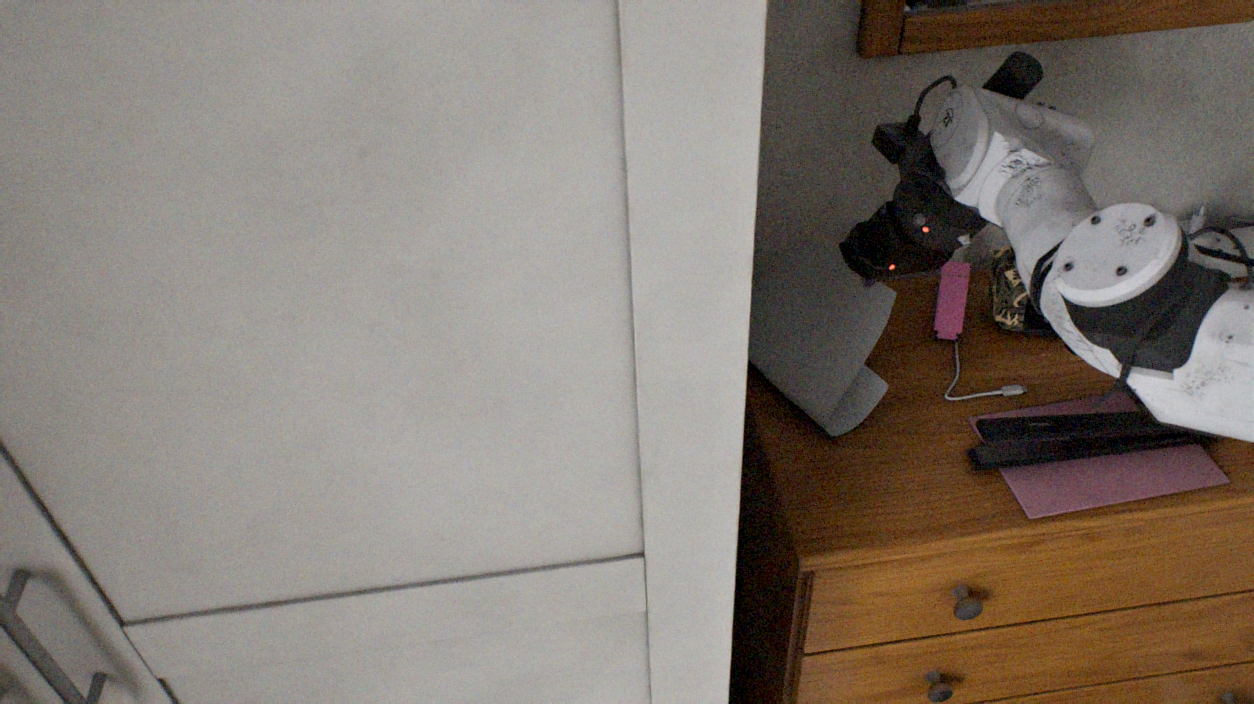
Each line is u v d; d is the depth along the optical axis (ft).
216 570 2.236
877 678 3.945
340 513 2.165
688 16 1.504
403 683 2.649
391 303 1.806
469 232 1.727
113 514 2.071
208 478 2.039
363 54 1.490
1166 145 4.222
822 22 3.635
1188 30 3.866
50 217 1.598
